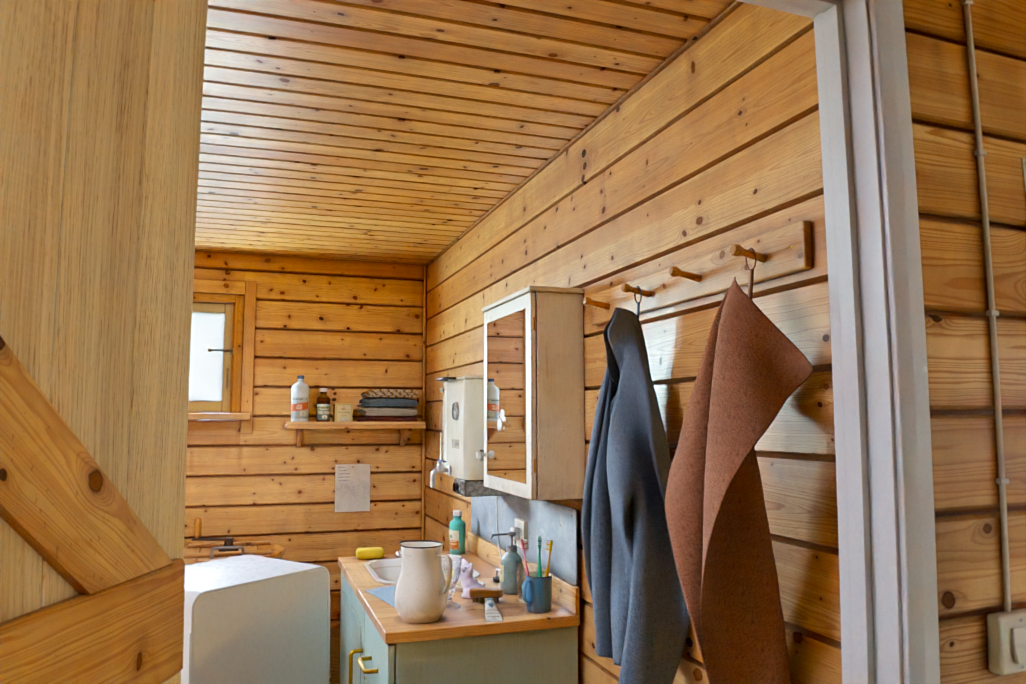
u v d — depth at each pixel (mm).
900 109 1032
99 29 549
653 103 1704
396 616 1936
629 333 1615
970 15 1110
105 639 535
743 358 1177
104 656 534
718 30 1465
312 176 2458
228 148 2193
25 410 457
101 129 554
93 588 524
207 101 1860
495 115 1965
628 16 1472
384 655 1844
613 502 1547
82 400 530
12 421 445
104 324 558
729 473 1123
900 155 1023
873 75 1040
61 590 502
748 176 1365
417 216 2960
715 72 1472
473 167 2378
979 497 1032
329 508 3629
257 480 3533
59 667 482
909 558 966
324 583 2461
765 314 1308
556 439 1973
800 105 1235
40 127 484
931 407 1022
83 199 532
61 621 486
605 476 1608
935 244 1049
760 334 1187
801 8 1123
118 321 577
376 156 2272
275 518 3543
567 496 1968
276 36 1553
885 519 992
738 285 1229
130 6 591
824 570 1150
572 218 2124
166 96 651
